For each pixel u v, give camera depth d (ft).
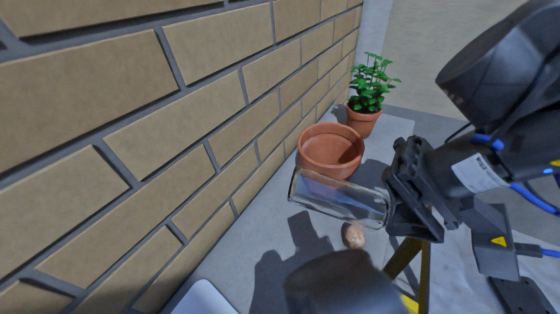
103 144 0.668
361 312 0.225
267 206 1.557
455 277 1.128
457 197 0.646
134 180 0.789
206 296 1.125
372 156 1.869
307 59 1.715
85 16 0.540
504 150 0.507
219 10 0.882
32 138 0.525
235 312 1.058
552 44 0.383
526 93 0.420
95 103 0.612
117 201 0.759
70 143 0.597
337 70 2.482
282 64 1.410
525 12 0.403
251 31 1.069
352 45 2.702
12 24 0.449
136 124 0.729
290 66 1.512
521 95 0.425
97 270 0.765
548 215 2.637
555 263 1.135
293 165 1.873
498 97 0.446
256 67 1.186
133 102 0.698
